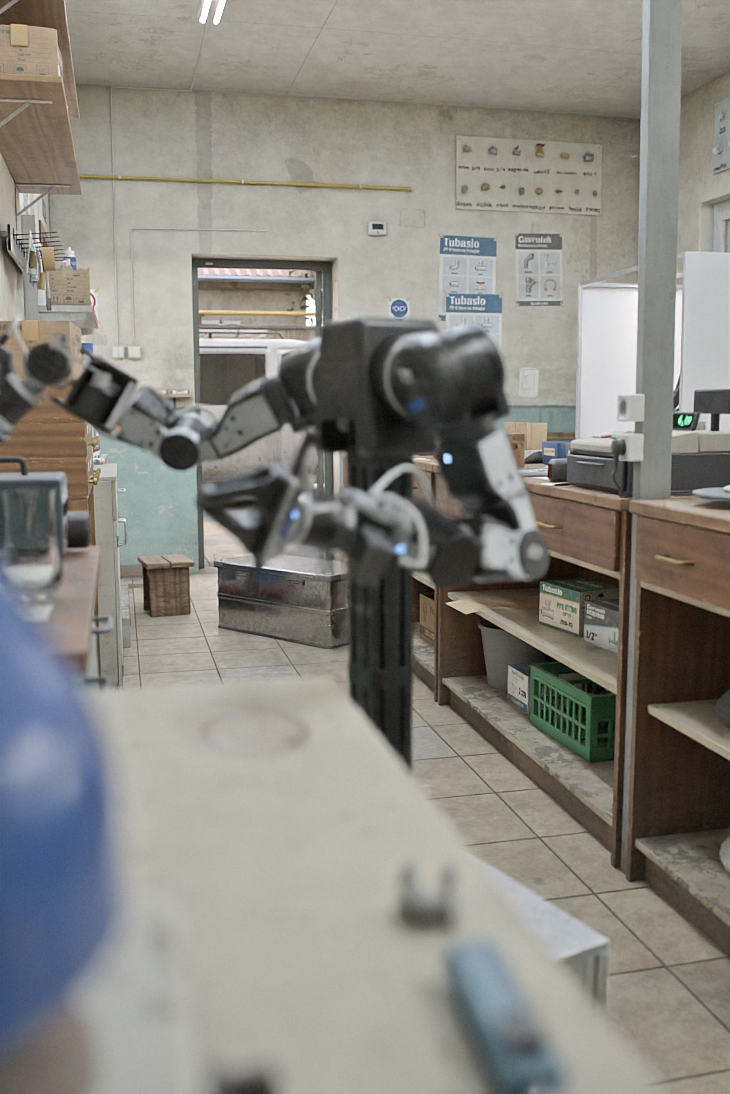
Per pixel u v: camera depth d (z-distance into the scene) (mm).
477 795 3033
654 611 2388
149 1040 321
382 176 7046
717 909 2107
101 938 279
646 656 2398
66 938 261
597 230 7444
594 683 3393
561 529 2750
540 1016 434
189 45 5850
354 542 997
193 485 7019
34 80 2954
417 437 1236
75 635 1173
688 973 2060
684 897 2293
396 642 1309
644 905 2349
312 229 6984
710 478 2502
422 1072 398
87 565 1694
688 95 6781
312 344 1400
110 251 6708
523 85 6631
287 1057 407
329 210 6994
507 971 434
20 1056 311
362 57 6084
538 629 3235
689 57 6066
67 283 4744
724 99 6360
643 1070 397
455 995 433
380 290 7142
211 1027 428
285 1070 399
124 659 4694
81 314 4700
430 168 7114
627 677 2467
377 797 683
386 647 1302
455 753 3402
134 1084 299
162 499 6984
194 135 6735
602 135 7363
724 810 2500
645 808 2448
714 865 2303
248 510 11398
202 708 887
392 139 7030
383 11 5360
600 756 2978
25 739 260
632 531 2419
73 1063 308
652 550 2277
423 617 4564
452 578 1094
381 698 1318
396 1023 430
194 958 482
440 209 7165
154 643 5010
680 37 2264
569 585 3214
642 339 2339
